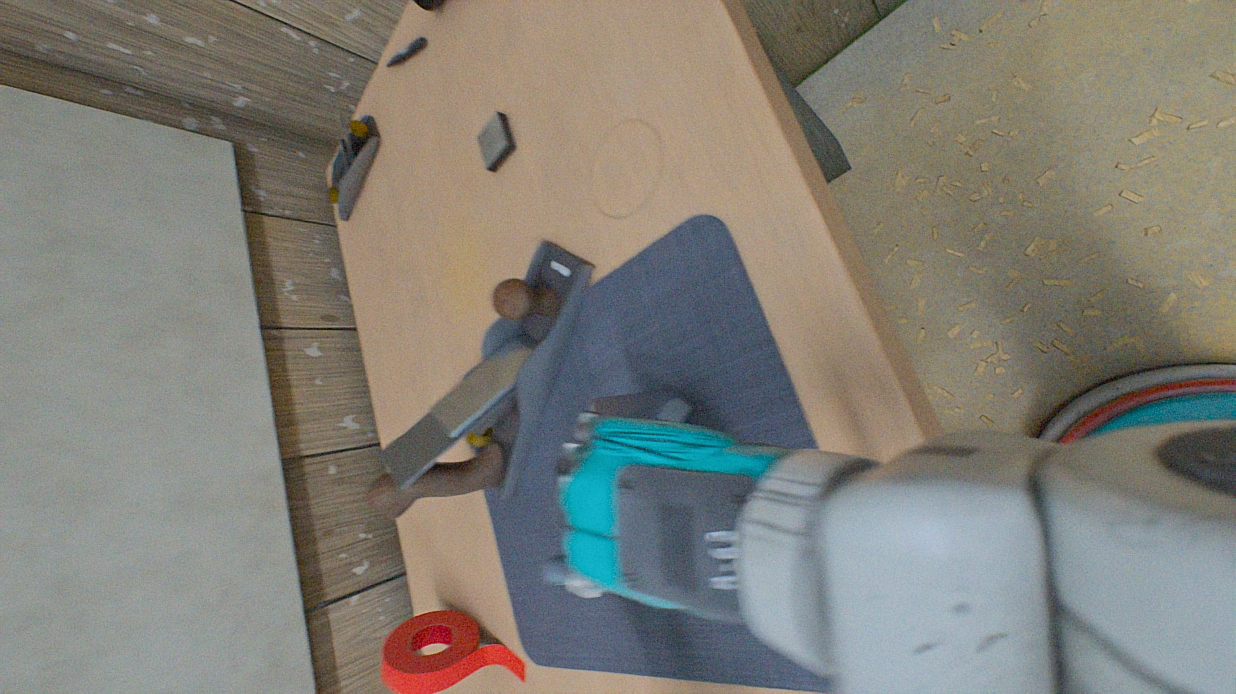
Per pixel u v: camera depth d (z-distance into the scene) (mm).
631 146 347
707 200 307
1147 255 736
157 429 526
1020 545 58
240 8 602
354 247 707
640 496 118
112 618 453
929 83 913
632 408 276
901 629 65
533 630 448
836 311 257
